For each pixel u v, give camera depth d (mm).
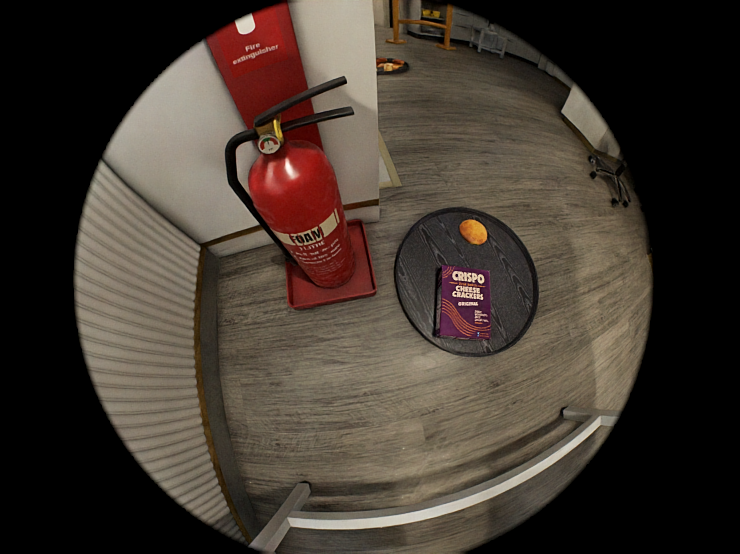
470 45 1882
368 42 230
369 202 677
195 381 502
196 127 297
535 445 475
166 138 281
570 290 648
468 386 584
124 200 310
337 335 666
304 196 316
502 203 794
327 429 569
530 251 715
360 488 493
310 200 327
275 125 215
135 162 282
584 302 624
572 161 908
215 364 629
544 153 920
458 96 1135
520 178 843
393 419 570
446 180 844
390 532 413
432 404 577
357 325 672
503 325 628
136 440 212
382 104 1091
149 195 390
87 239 199
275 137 241
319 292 702
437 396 583
